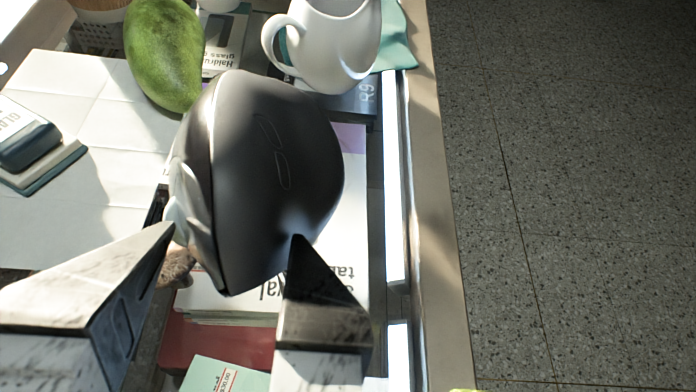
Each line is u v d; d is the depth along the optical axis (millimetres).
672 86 2122
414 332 320
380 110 1775
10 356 90
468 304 1322
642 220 1603
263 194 135
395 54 468
